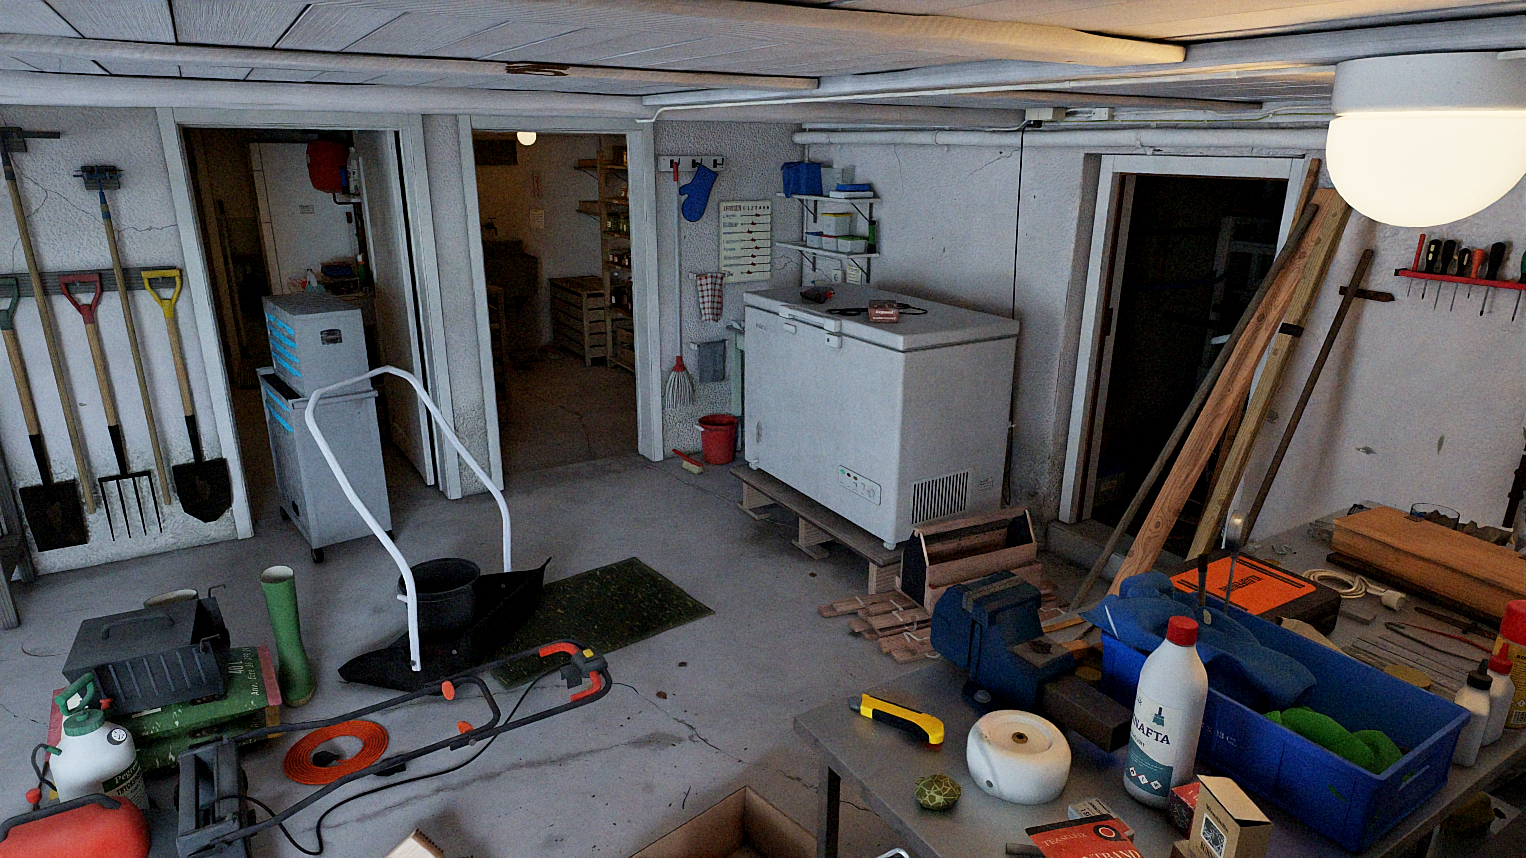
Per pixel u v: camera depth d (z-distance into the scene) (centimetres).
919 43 109.5
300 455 371.2
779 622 344.7
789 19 93.1
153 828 220.0
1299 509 301.8
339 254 634.1
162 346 376.8
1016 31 109.5
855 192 458.1
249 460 512.1
